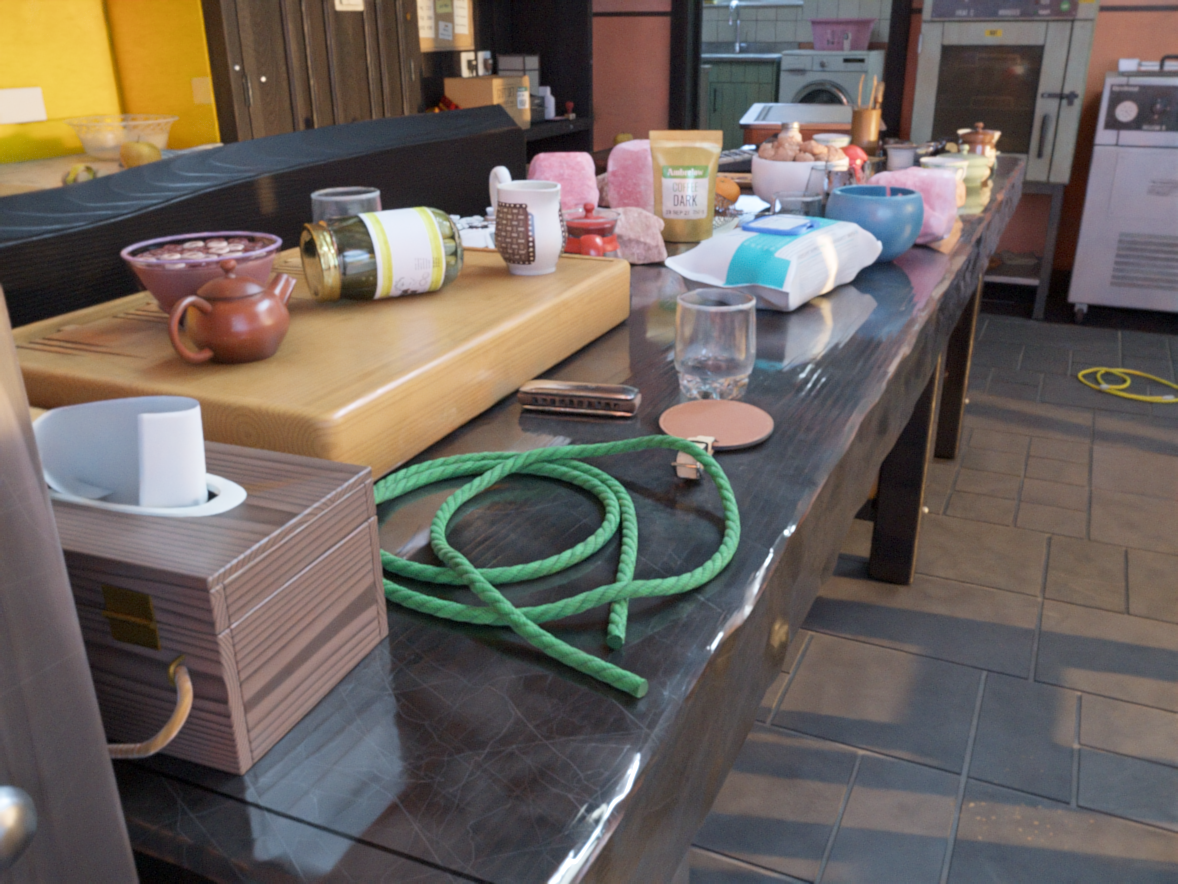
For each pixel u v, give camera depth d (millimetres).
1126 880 1350
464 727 479
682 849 529
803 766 1561
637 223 1386
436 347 817
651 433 820
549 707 492
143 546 437
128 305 961
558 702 496
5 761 310
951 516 2347
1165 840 1415
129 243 1115
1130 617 1943
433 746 466
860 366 975
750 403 882
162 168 1179
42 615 314
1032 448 2712
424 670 521
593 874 415
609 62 4740
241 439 701
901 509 1999
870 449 928
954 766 1558
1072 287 3744
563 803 432
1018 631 1901
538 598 586
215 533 448
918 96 3722
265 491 488
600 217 1214
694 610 573
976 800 1490
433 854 406
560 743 468
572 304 984
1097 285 3707
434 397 780
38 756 320
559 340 969
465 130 1695
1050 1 3450
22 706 312
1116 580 2071
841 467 793
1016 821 1451
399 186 1538
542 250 1031
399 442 745
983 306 4060
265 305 777
